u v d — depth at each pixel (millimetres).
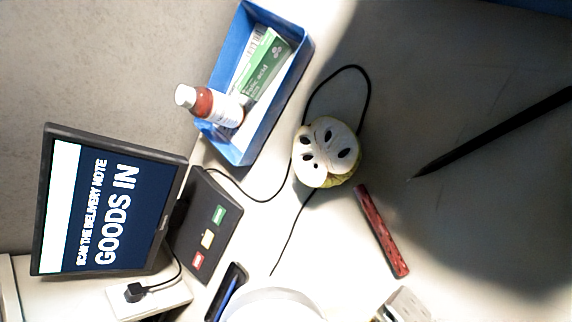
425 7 316
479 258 293
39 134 425
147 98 494
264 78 448
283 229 466
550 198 258
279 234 472
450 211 308
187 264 614
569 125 249
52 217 422
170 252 713
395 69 339
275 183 473
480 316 295
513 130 272
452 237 308
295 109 439
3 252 510
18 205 473
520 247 272
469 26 291
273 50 411
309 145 368
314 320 128
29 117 404
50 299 484
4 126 393
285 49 420
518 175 271
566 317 256
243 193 525
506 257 279
